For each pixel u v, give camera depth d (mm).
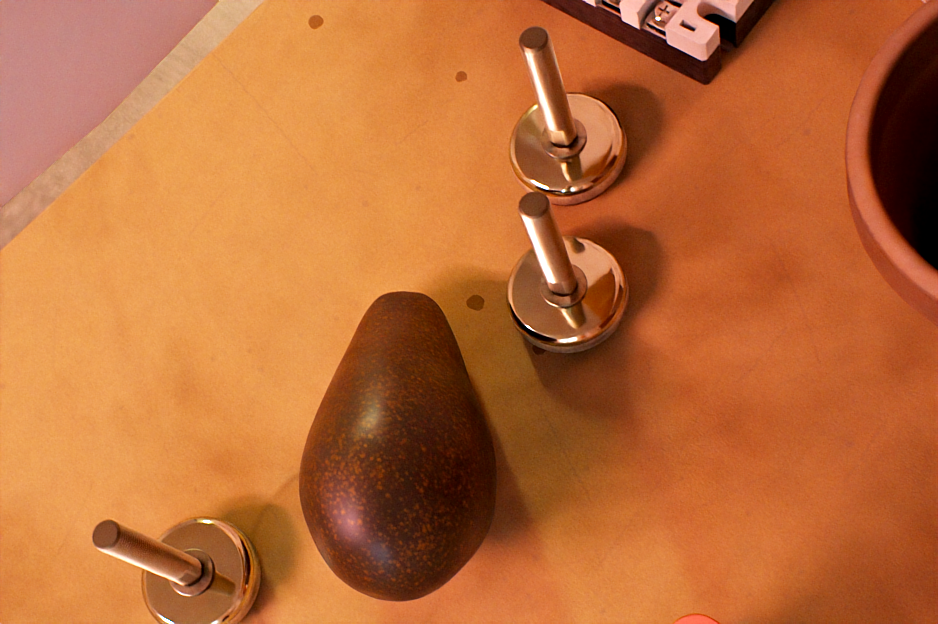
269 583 476
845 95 478
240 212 530
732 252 470
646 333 469
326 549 413
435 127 519
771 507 439
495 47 523
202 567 467
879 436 437
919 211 420
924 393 438
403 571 407
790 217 469
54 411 523
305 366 500
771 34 493
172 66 1511
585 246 467
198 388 509
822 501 435
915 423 436
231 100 548
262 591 476
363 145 525
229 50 557
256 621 473
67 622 493
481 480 418
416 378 427
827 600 425
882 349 446
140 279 532
